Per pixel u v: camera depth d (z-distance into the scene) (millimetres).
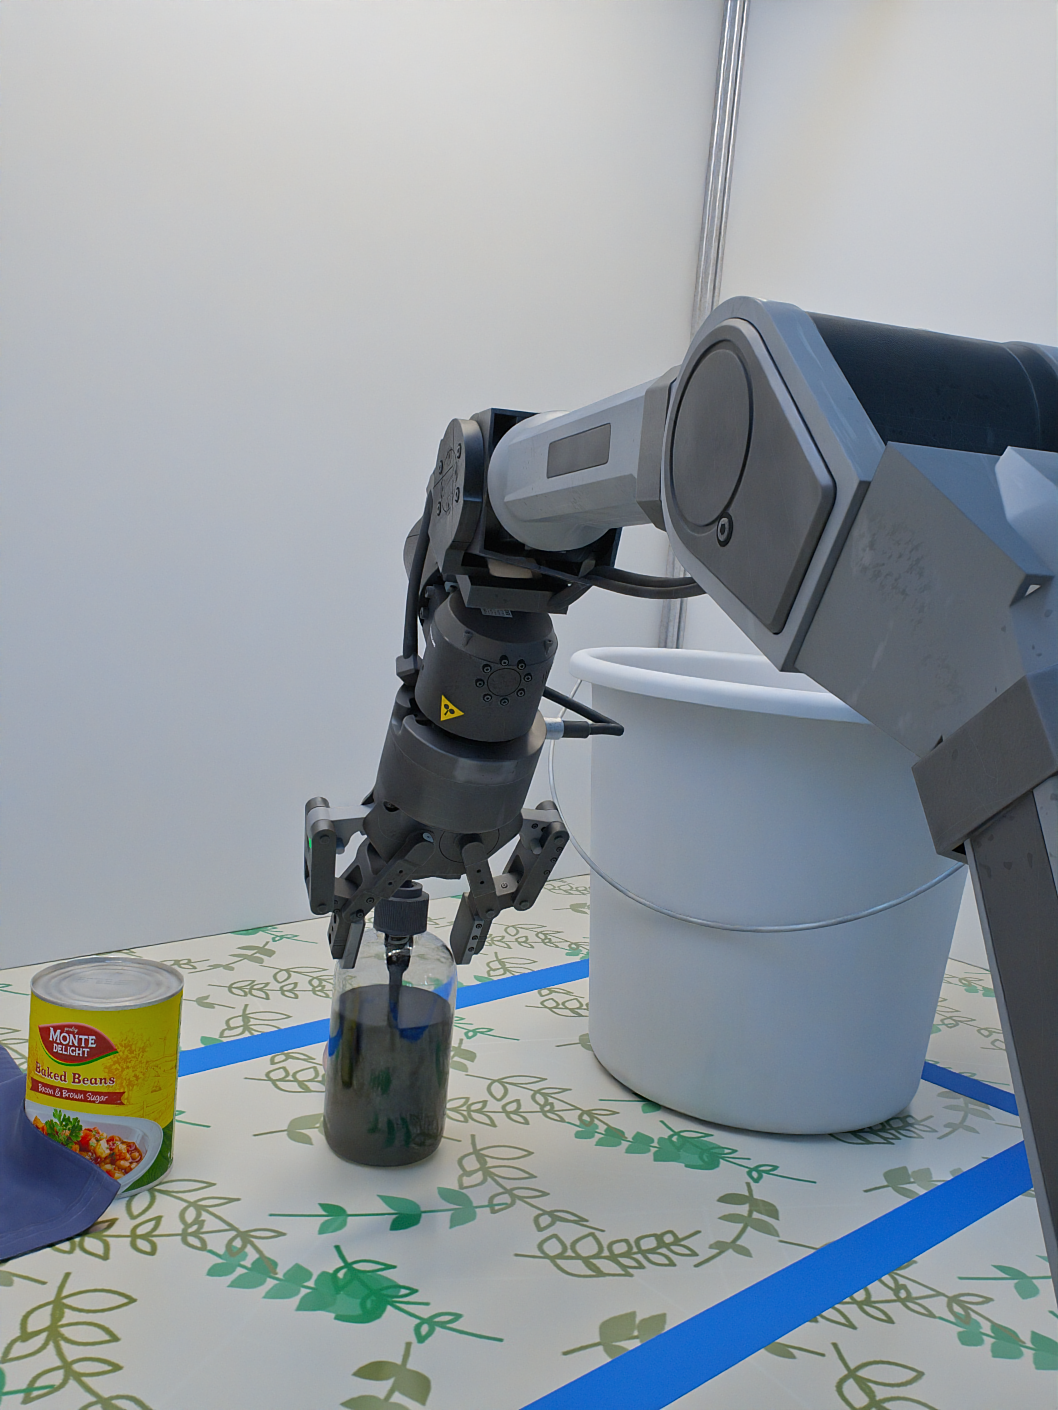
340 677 1121
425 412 1144
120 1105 637
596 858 843
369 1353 540
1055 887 197
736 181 1355
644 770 780
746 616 263
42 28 867
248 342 1011
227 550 1025
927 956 786
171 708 1011
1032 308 1131
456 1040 890
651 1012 795
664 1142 762
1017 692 206
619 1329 572
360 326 1082
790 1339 577
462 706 579
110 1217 626
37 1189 635
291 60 1001
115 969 685
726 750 741
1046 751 199
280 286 1023
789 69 1305
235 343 1003
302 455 1061
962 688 220
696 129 1338
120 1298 562
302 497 1067
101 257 919
